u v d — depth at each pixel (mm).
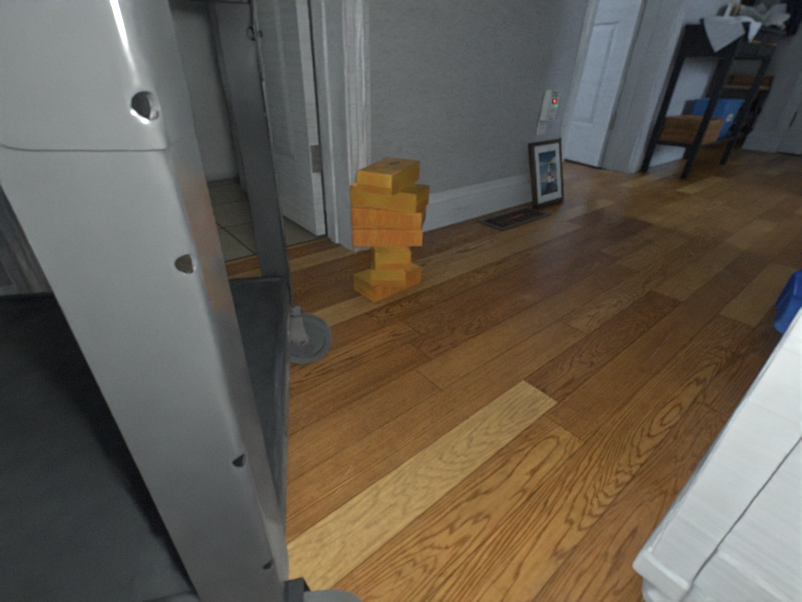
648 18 2233
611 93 2456
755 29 2088
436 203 1547
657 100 2363
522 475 642
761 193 2195
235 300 707
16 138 135
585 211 1847
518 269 1298
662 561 437
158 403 203
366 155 1250
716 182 2392
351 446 682
